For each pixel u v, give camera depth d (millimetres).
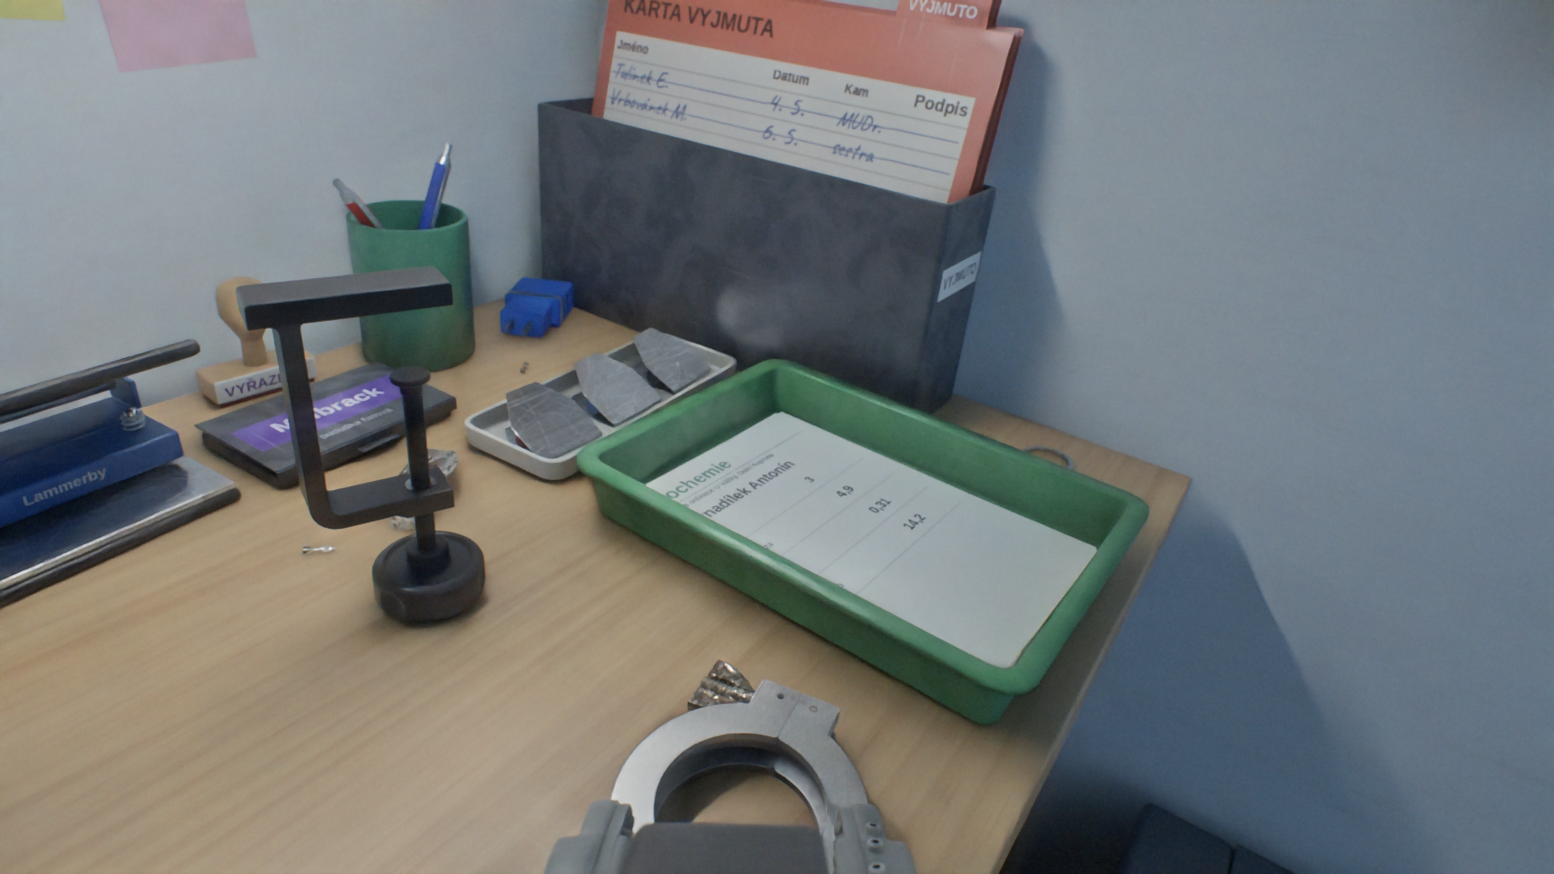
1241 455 577
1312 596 583
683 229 622
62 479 403
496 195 718
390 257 546
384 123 617
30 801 294
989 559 457
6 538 389
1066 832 764
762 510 475
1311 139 498
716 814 316
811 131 601
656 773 305
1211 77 514
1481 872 583
